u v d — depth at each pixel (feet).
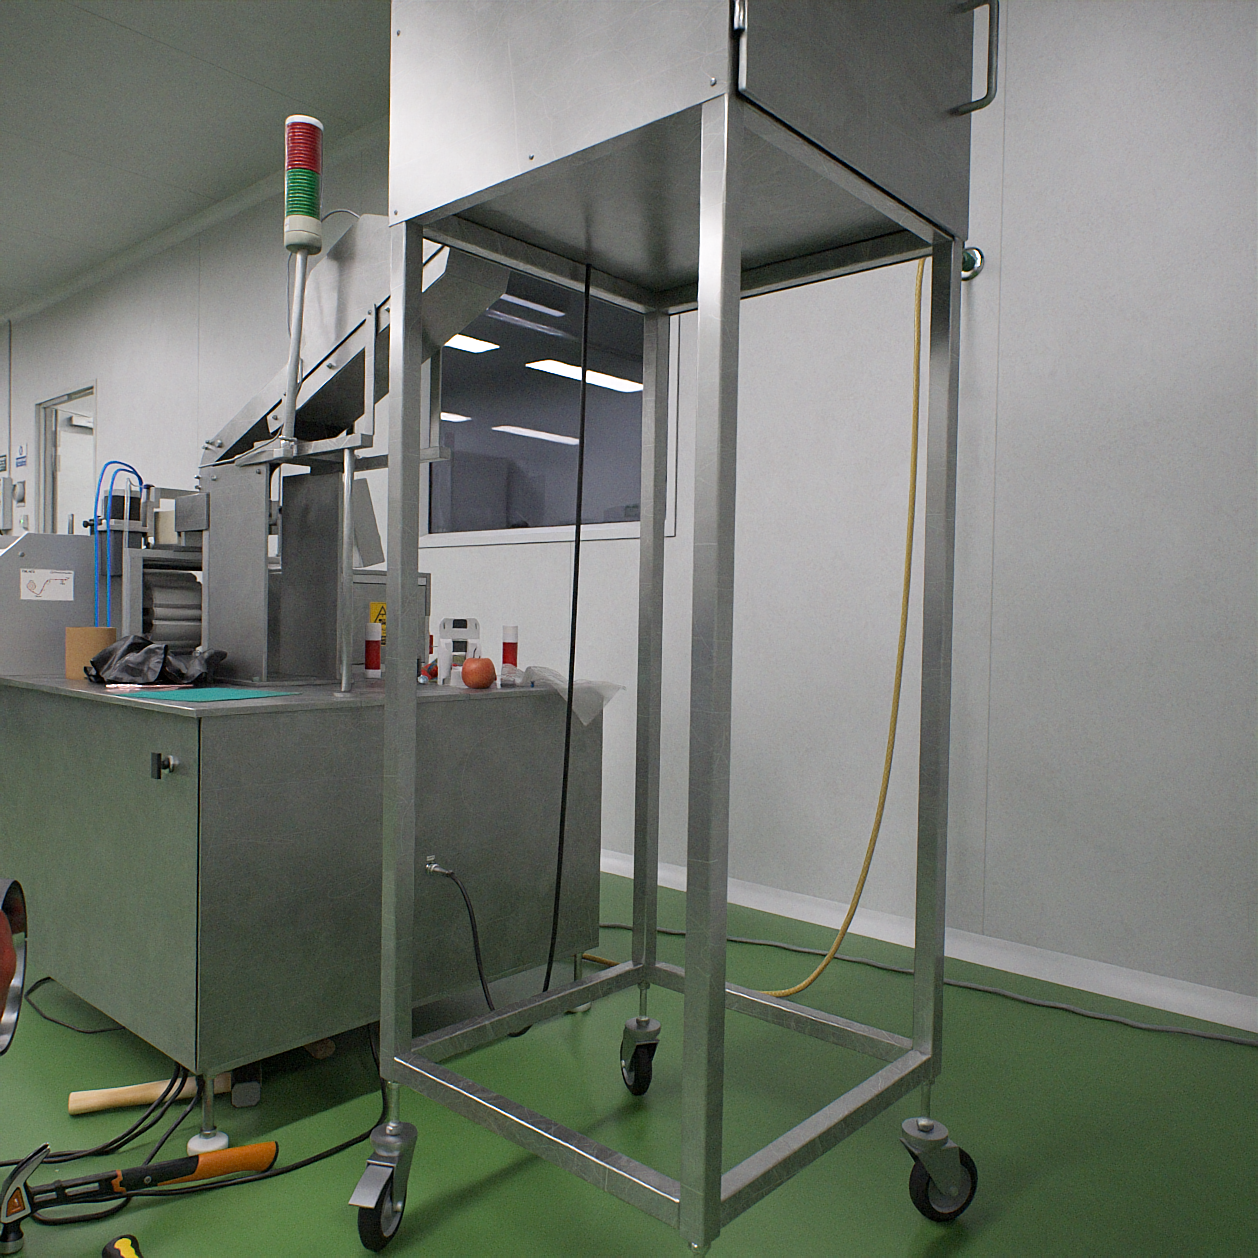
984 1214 4.576
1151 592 7.244
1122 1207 4.652
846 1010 6.922
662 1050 6.232
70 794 5.858
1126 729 7.356
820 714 9.025
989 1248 4.329
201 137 13.686
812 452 9.070
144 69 11.973
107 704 5.513
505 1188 4.710
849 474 8.828
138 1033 5.269
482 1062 6.020
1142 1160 5.062
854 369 8.793
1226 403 6.931
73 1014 6.608
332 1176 4.783
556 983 7.323
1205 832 7.023
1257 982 6.821
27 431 21.857
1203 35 7.015
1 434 22.928
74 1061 5.931
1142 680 7.285
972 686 8.110
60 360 20.622
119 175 14.949
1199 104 7.033
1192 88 7.061
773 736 9.352
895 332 8.538
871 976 7.588
